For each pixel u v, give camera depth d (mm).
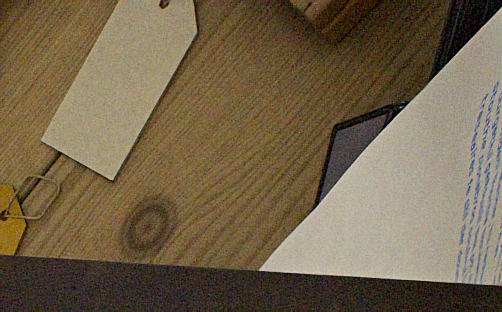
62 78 557
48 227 539
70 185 538
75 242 529
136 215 515
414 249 220
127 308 101
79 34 558
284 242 167
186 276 108
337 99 478
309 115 483
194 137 510
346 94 477
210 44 517
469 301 104
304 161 479
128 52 538
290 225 475
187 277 108
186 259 496
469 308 102
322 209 175
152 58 530
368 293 105
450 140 215
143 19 538
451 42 410
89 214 529
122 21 544
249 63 504
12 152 562
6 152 564
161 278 107
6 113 570
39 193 547
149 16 537
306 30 494
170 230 504
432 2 467
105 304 101
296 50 494
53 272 108
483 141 234
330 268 187
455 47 411
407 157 199
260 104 496
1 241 549
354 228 189
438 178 217
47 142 549
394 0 476
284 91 492
